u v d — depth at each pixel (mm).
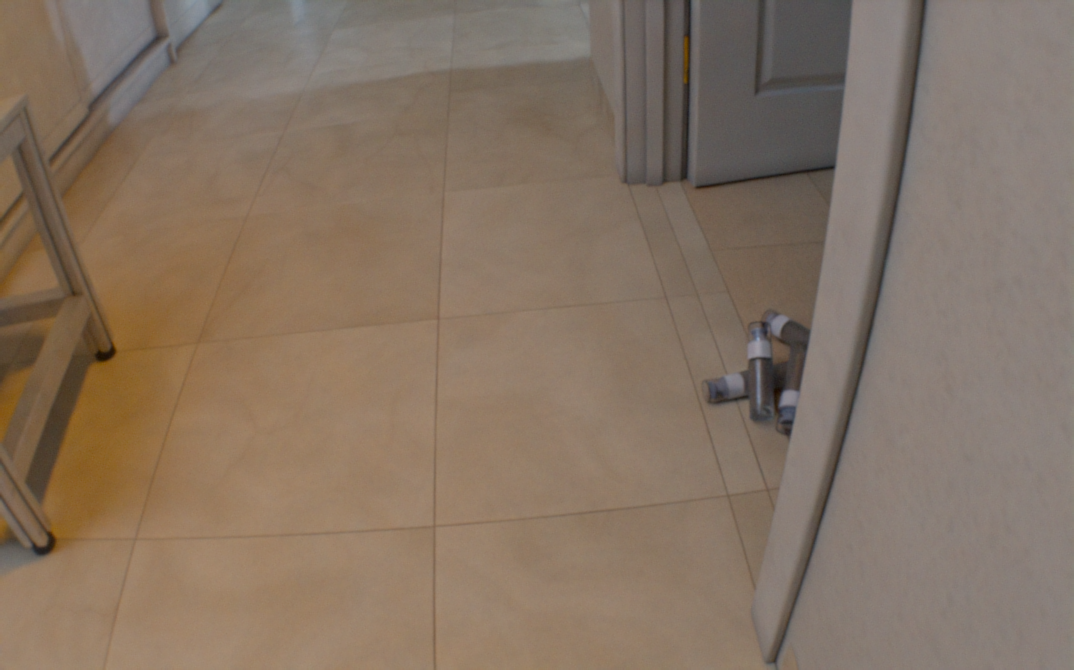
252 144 1837
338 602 874
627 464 1021
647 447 1041
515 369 1170
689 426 1065
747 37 1367
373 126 1852
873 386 519
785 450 1021
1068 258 291
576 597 872
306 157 1751
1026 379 333
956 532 407
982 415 376
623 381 1139
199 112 2047
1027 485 334
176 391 1164
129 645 816
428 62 2168
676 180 1566
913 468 463
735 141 1494
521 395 1128
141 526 959
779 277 1311
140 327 1297
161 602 867
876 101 434
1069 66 268
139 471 1036
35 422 937
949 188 389
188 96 2162
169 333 1279
